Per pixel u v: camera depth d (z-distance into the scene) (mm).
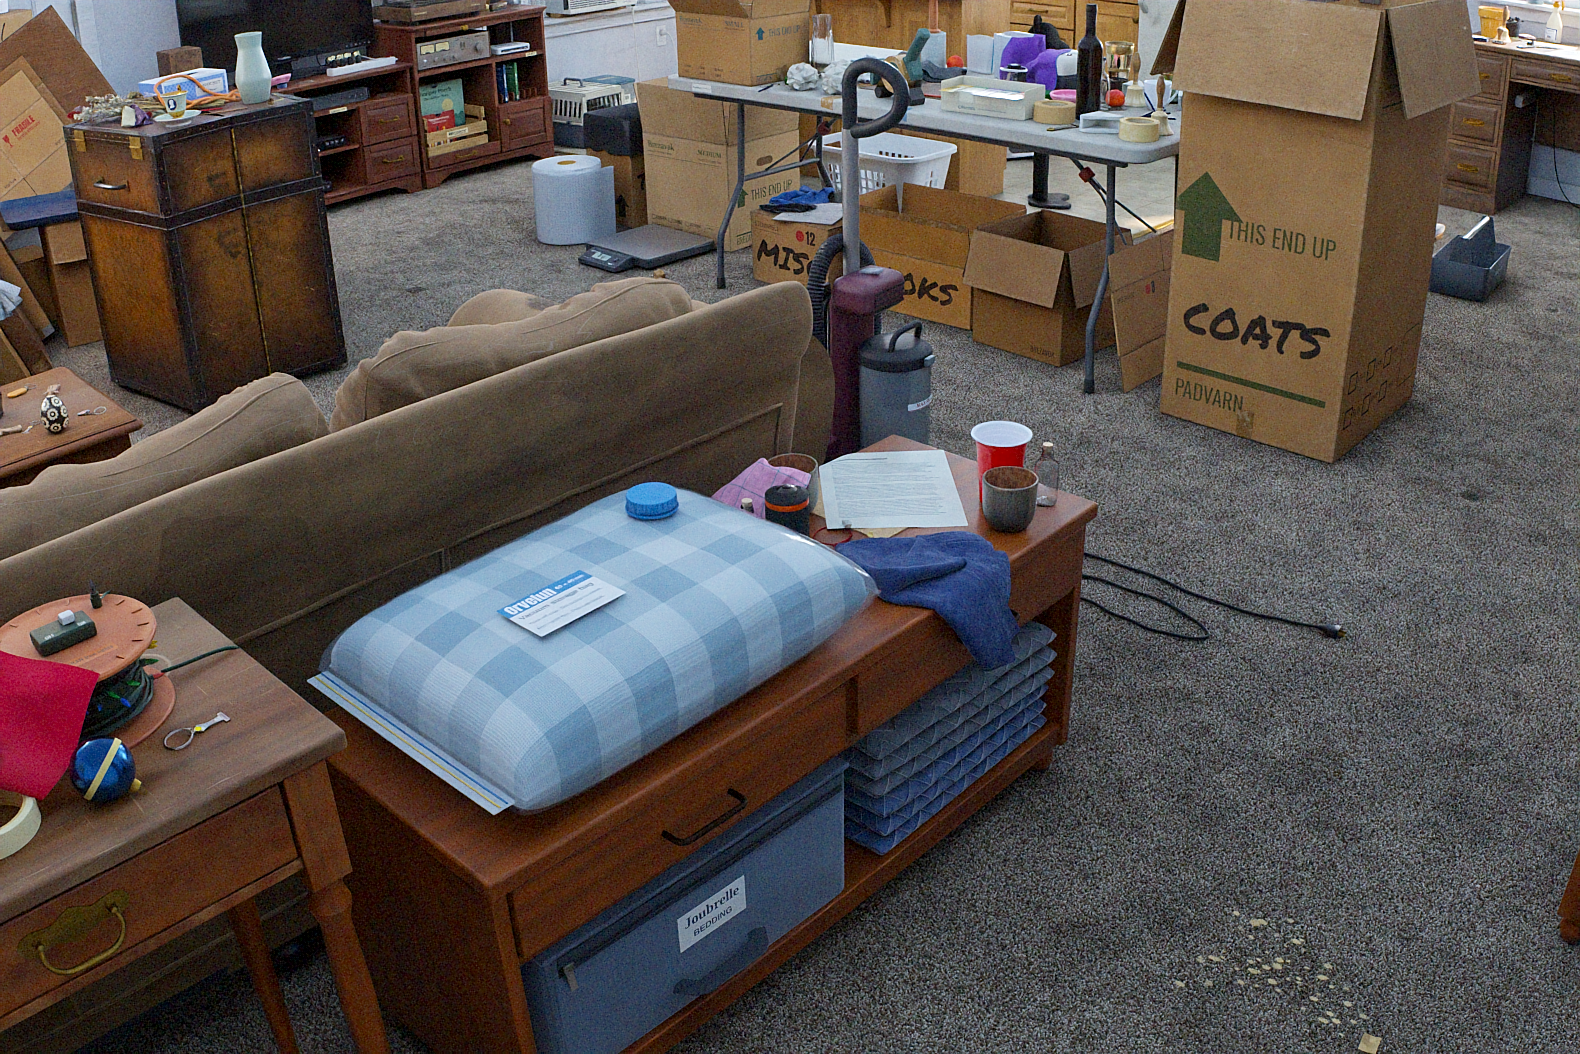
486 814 1553
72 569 1479
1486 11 5718
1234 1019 1904
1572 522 3225
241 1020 1918
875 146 5988
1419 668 2684
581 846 1536
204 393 3932
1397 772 2389
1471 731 2485
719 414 2268
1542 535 3173
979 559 2033
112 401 3087
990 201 4617
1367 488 3421
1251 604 2933
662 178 5415
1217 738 2509
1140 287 4001
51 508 1602
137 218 3770
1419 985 1933
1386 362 3660
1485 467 3515
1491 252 4993
